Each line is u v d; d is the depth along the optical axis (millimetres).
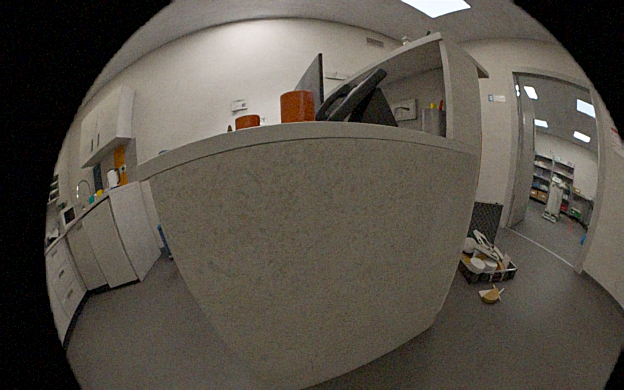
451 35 882
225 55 845
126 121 531
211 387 448
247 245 242
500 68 795
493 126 1349
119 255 753
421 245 415
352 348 496
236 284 258
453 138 319
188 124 1072
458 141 329
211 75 914
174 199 166
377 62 390
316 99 596
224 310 266
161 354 493
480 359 521
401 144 276
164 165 141
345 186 270
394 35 1240
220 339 667
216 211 203
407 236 379
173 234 182
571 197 2374
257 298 286
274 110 1418
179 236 188
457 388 445
